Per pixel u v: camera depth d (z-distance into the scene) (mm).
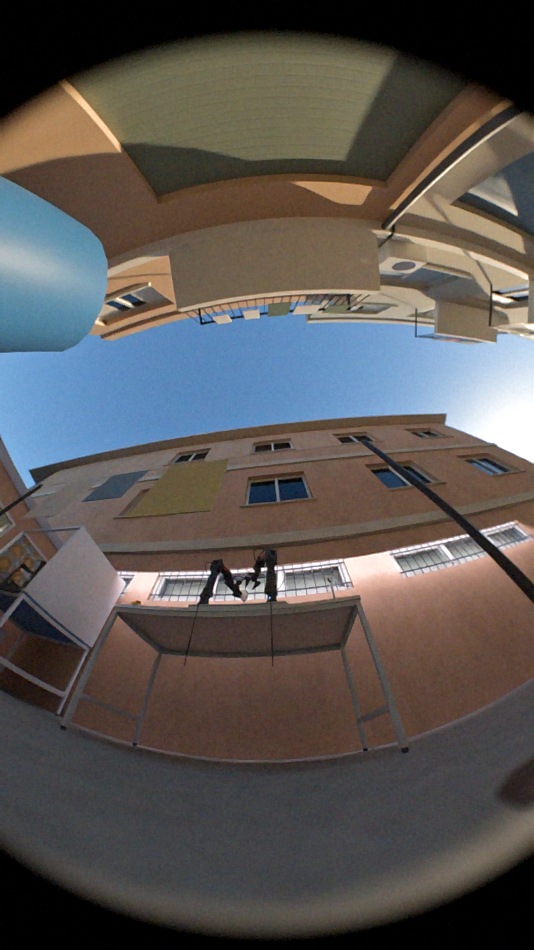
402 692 1260
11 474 2390
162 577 2708
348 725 1142
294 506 3884
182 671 1625
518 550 2103
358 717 1026
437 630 1630
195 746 1075
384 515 3324
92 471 7453
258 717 1276
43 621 1438
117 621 2080
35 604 1259
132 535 3576
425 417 8016
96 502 4941
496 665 1156
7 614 989
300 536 3102
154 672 1381
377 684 1368
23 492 2597
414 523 2972
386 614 1916
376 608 1999
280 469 5366
